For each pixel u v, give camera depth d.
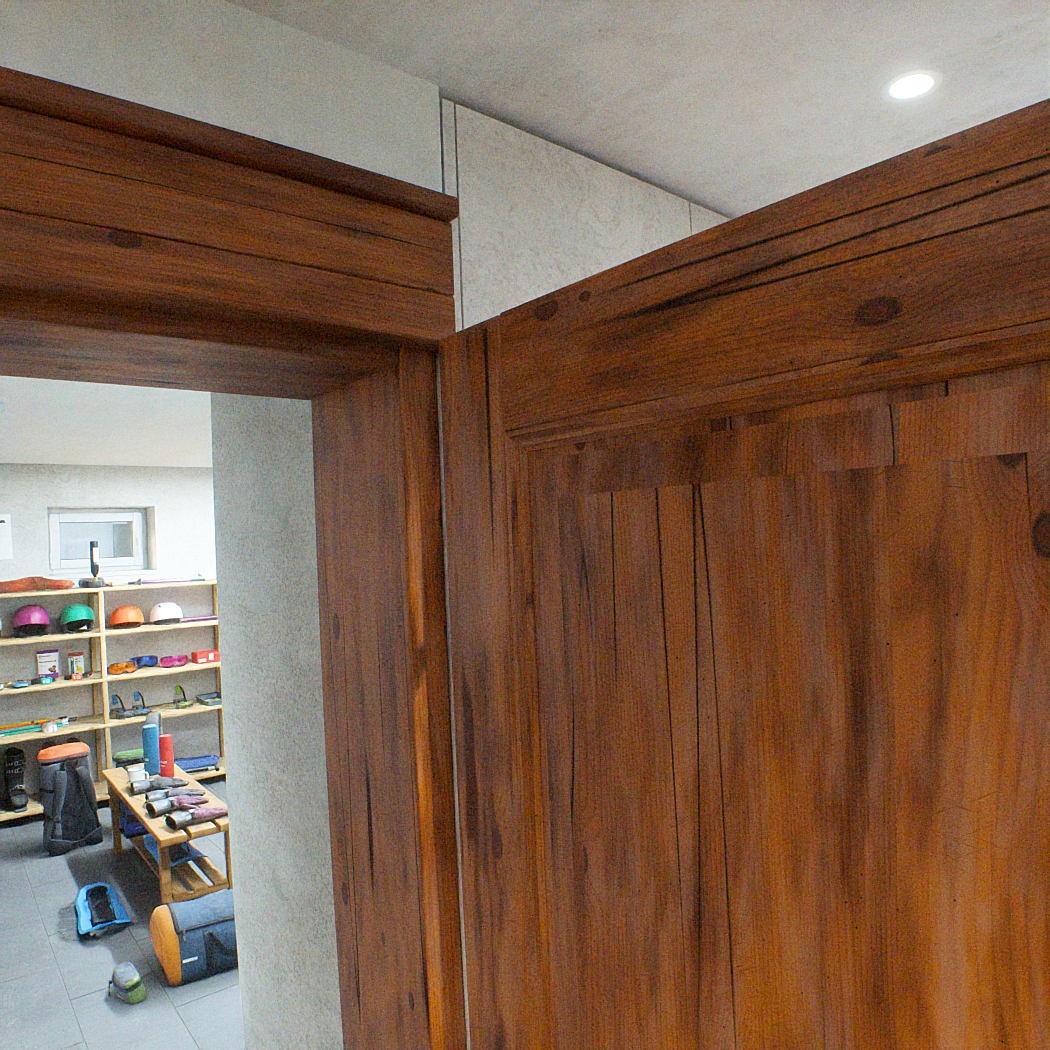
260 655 1.379
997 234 0.441
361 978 1.098
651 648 0.671
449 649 0.999
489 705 0.851
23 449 4.133
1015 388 0.449
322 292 0.845
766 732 0.582
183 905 2.815
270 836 1.372
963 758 0.469
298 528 1.229
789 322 0.553
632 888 0.694
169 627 4.952
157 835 3.055
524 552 0.809
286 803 1.304
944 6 0.839
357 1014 1.114
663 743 0.663
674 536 0.649
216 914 2.818
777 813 0.575
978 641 0.461
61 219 0.674
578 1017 0.755
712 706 0.621
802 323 0.545
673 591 0.651
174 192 0.740
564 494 0.756
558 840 0.781
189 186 0.750
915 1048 0.490
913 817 0.494
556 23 0.866
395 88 0.939
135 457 4.758
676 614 0.649
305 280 0.832
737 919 0.604
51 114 0.665
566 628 0.757
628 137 1.139
